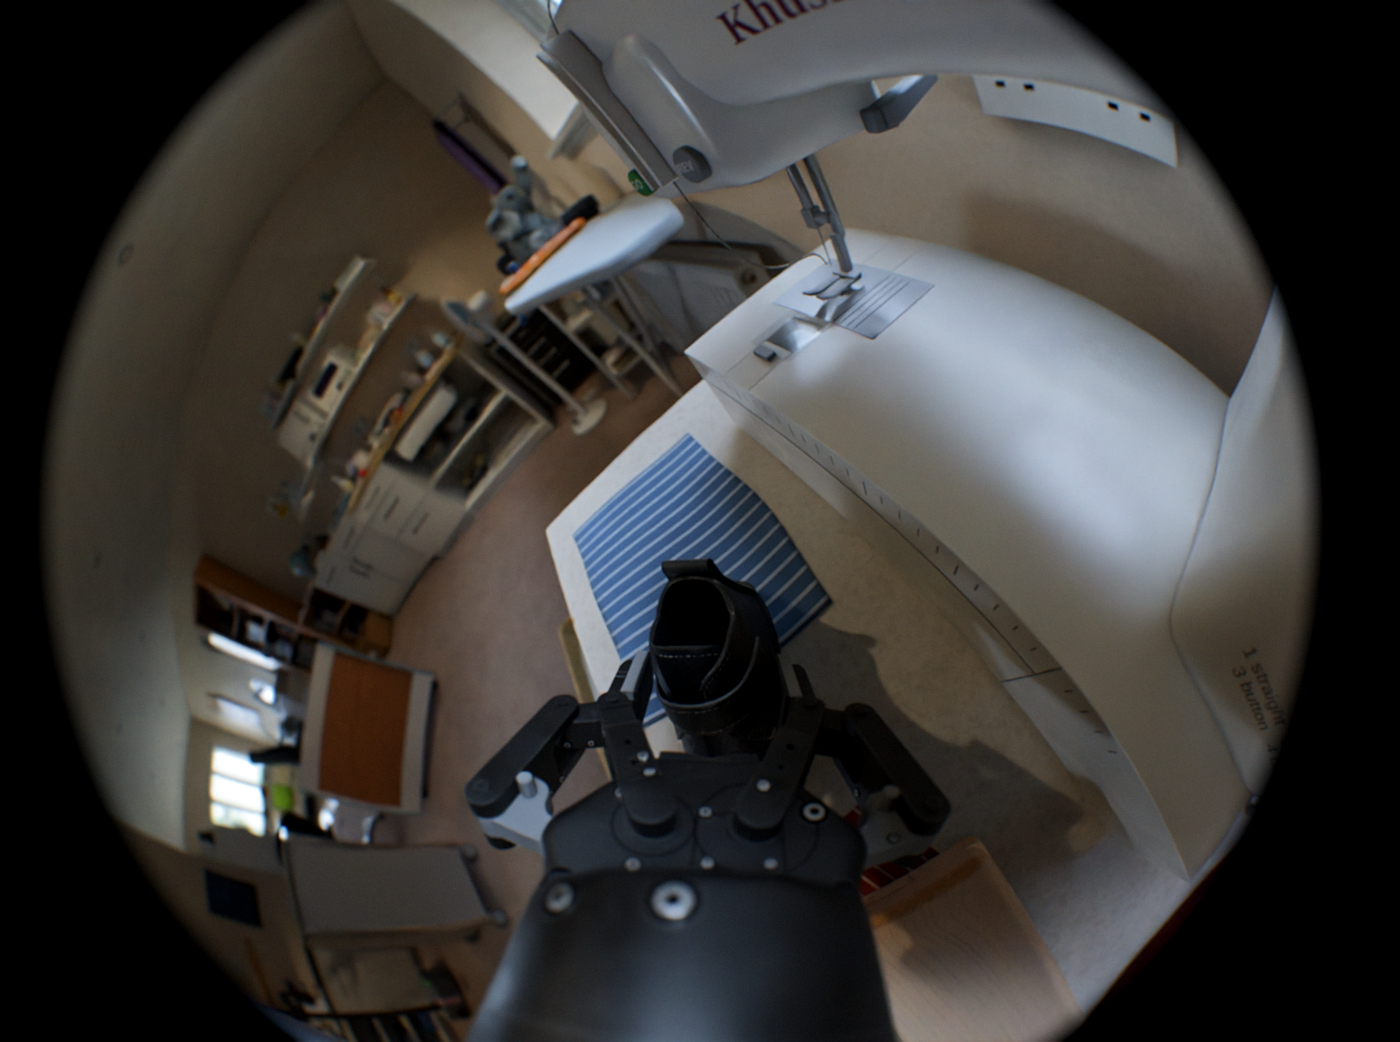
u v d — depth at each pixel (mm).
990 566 93
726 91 62
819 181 127
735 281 558
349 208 1059
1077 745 70
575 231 610
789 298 204
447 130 748
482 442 2461
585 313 1590
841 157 258
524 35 348
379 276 1446
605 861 62
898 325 151
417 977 646
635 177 129
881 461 130
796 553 222
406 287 1584
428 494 2001
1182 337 74
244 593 1780
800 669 154
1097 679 57
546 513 1806
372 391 1857
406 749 1407
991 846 91
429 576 2419
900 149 196
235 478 1482
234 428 1318
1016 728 114
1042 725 98
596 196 870
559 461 1966
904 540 140
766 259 579
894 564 181
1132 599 57
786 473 253
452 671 1719
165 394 635
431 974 685
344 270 1290
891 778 80
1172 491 52
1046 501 87
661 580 270
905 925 72
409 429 1719
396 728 1452
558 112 591
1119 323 76
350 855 642
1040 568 82
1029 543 87
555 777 105
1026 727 111
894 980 56
